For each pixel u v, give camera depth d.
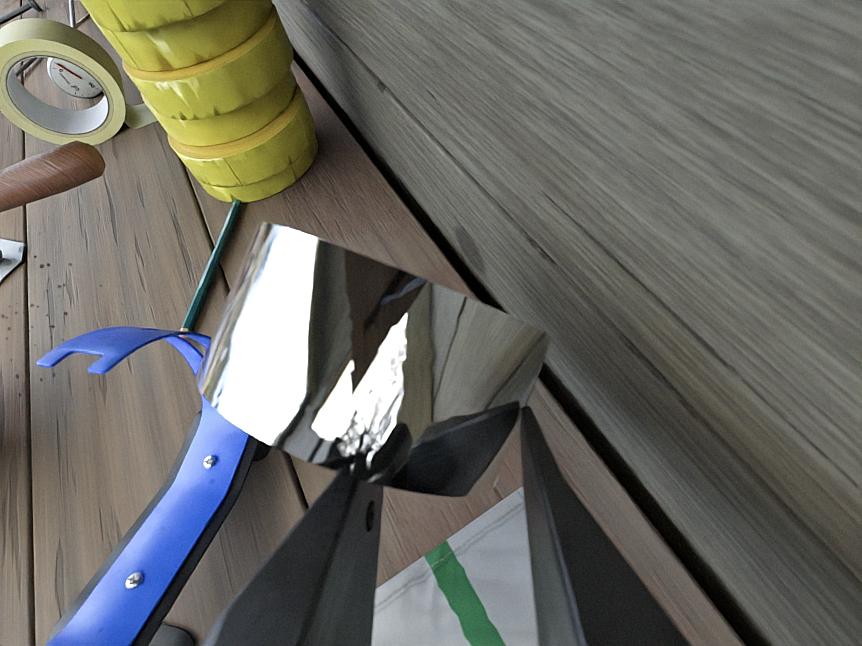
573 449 0.256
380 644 0.220
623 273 0.164
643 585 0.090
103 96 0.550
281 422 0.112
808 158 0.087
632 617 0.085
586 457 0.253
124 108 0.481
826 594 0.152
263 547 0.253
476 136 0.218
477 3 0.161
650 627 0.083
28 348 0.359
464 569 0.233
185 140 0.359
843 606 0.147
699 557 0.232
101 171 0.382
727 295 0.124
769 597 0.188
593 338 0.214
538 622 0.124
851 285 0.092
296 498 0.264
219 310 0.347
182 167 0.452
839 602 0.148
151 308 0.359
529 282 0.252
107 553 0.264
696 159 0.111
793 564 0.160
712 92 0.098
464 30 0.178
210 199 0.419
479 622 0.220
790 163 0.091
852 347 0.099
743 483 0.163
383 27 0.255
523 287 0.264
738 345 0.130
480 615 0.221
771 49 0.084
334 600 0.100
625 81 0.118
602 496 0.242
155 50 0.296
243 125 0.351
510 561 0.231
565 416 0.267
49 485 0.292
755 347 0.125
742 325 0.125
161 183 0.442
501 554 0.234
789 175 0.092
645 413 0.205
